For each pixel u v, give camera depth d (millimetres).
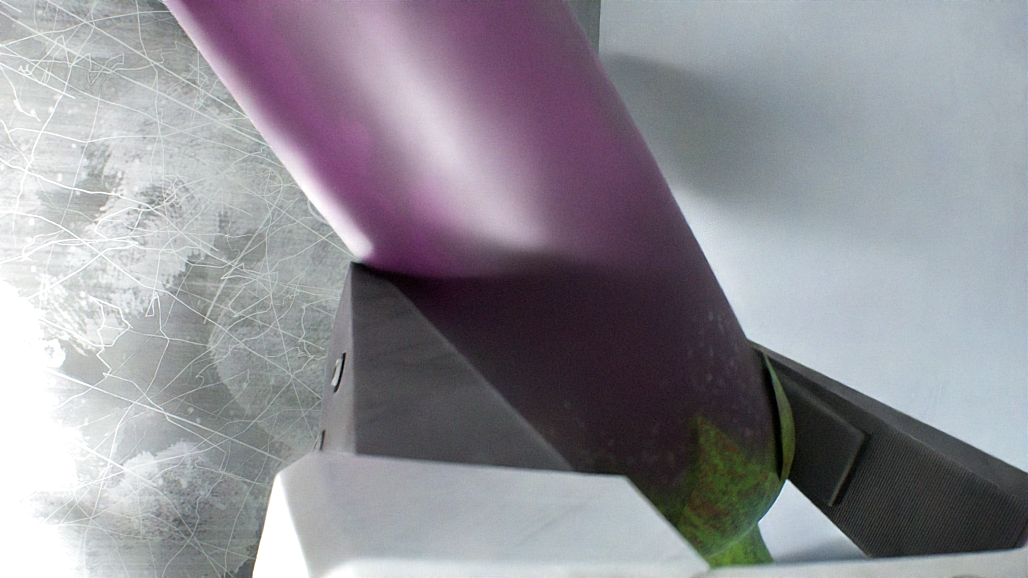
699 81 416
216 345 374
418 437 55
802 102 434
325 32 82
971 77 508
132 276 357
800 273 431
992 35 522
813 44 439
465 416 61
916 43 481
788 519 437
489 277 88
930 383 483
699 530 94
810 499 107
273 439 385
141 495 357
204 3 85
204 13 86
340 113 85
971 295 503
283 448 388
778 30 429
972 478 87
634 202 91
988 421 513
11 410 331
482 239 86
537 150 86
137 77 357
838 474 102
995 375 516
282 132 90
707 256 412
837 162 445
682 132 417
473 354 93
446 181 85
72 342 344
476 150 85
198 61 370
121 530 352
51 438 339
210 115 373
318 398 396
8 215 332
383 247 91
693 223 414
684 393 92
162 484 361
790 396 111
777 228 426
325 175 90
